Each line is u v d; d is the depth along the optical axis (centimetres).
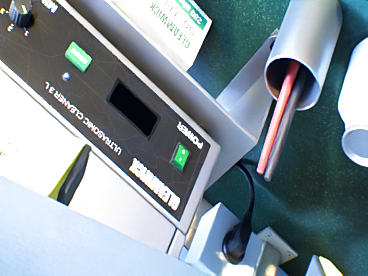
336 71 60.4
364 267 79.8
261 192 80.3
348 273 82.5
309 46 50.8
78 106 49.7
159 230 49.5
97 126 49.9
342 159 68.3
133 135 51.2
